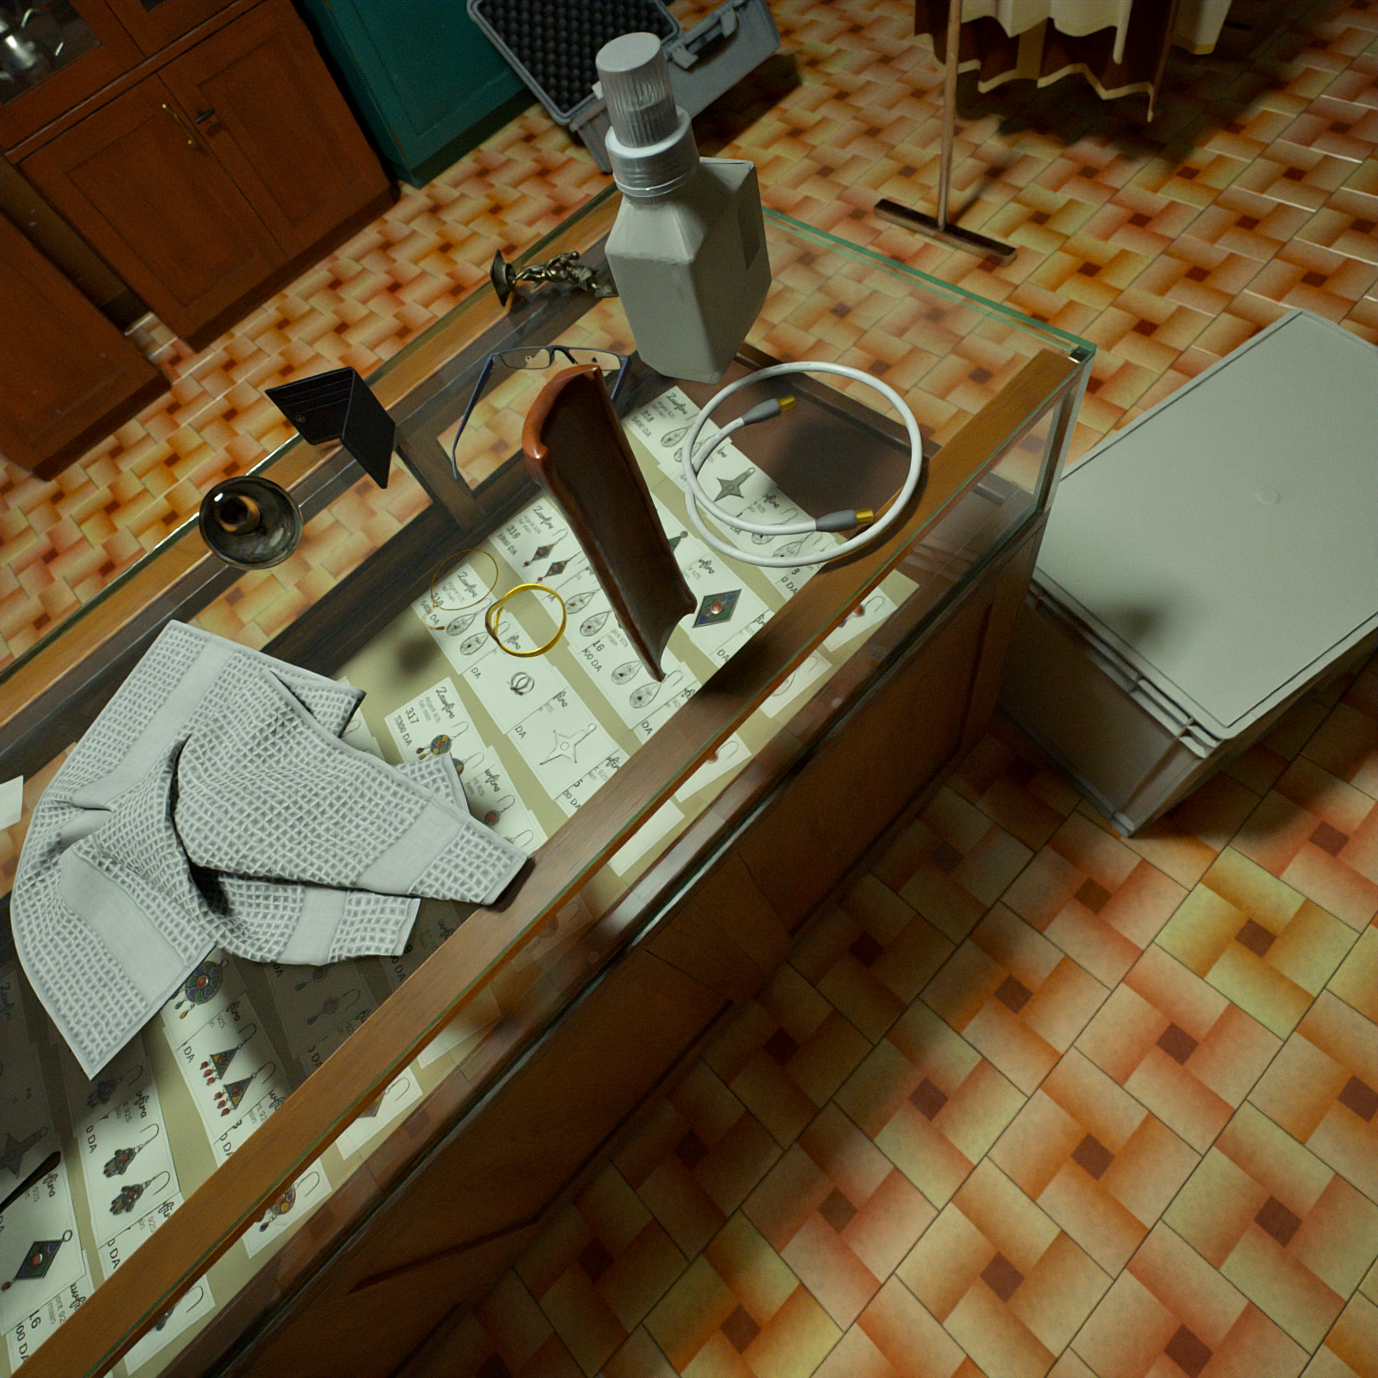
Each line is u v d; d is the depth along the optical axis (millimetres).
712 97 2128
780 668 557
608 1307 1129
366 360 2218
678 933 751
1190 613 973
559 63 2325
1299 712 1303
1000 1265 1063
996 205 1989
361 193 2422
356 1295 704
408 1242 747
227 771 572
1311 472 1025
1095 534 1047
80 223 2005
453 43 2342
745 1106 1211
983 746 1383
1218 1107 1092
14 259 1908
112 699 666
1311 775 1257
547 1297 1149
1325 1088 1078
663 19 2408
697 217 575
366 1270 684
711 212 584
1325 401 1067
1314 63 1994
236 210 2223
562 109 2322
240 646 663
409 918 523
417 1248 778
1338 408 1059
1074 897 1247
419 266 2374
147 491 2156
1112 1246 1049
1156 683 943
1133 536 1034
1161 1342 997
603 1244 1165
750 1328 1087
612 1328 1117
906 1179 1128
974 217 1985
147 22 1877
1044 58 1750
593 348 708
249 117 2122
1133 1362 994
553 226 2325
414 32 2256
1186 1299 1010
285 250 2367
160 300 2220
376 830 551
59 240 2311
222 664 658
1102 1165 1089
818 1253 1109
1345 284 1668
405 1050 492
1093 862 1264
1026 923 1246
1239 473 1045
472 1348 1139
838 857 1097
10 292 1939
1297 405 1073
